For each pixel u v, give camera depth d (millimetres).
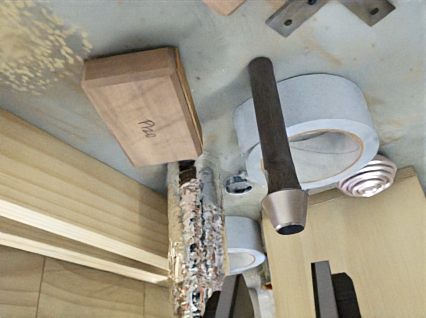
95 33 263
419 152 433
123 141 321
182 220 351
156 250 421
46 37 263
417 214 429
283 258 481
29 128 332
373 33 284
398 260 419
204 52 285
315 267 147
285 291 462
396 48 298
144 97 278
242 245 513
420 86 338
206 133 369
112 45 273
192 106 317
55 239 378
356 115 299
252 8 257
